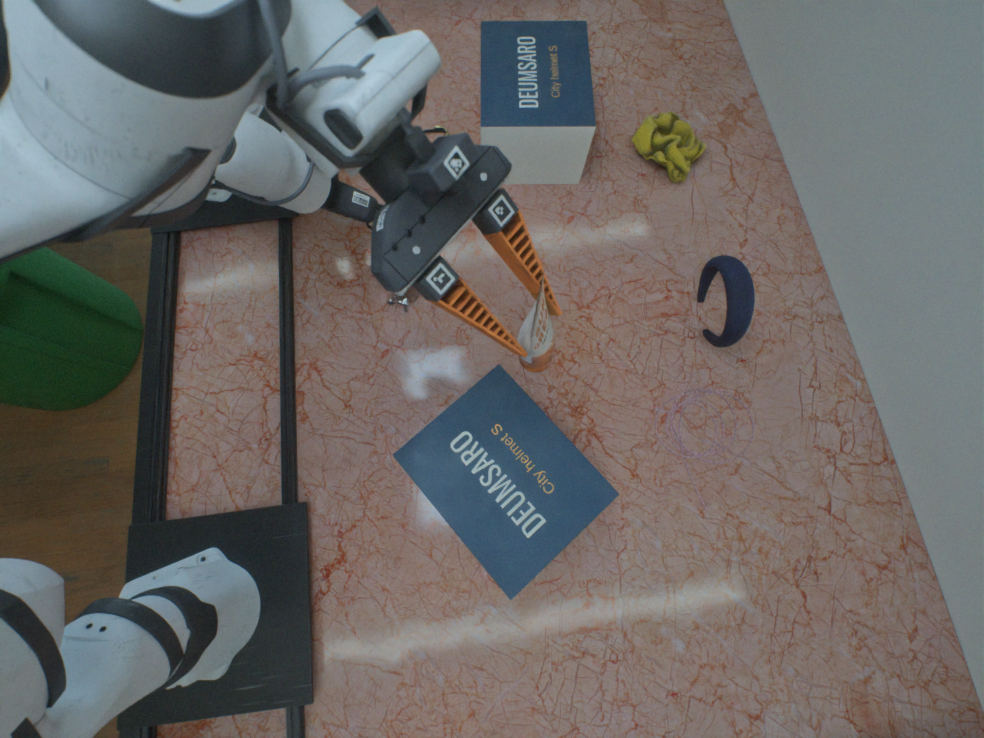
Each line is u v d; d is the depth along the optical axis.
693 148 0.853
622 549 0.687
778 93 0.864
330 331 0.783
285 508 0.680
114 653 0.424
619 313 0.790
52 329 1.251
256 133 0.459
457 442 0.586
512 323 0.786
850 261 0.755
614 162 0.874
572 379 0.758
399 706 0.632
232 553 0.663
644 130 0.823
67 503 1.450
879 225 0.693
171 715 0.607
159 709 0.609
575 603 0.667
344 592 0.672
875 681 0.637
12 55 0.189
